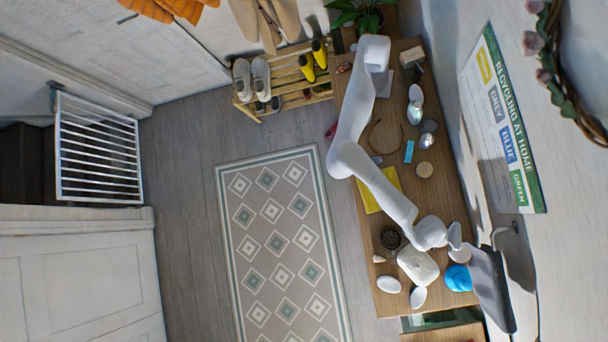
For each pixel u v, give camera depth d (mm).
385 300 1247
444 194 1255
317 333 2062
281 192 2243
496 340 1114
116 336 1839
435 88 1319
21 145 2082
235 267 2238
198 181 2393
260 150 2324
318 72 1874
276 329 2120
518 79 622
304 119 2287
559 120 508
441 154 1278
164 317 2304
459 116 1089
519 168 695
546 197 603
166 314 2304
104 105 2252
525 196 690
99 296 1804
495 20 658
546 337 685
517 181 719
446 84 1162
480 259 876
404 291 1237
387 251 1271
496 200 882
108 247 1957
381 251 1275
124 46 1751
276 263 2181
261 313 2156
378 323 1998
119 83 2127
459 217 1232
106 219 1987
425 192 1271
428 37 1261
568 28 427
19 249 1393
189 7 1326
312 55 1881
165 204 2426
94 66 1872
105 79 2038
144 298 2155
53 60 1687
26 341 1302
